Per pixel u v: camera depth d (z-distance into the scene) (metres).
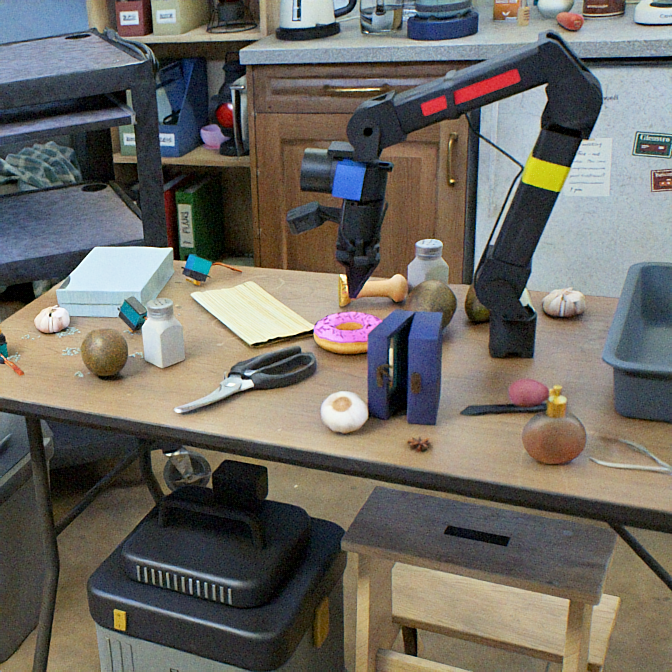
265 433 1.464
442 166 2.995
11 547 2.196
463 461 1.341
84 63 2.387
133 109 2.324
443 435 1.403
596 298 1.720
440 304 1.633
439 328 1.405
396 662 1.813
